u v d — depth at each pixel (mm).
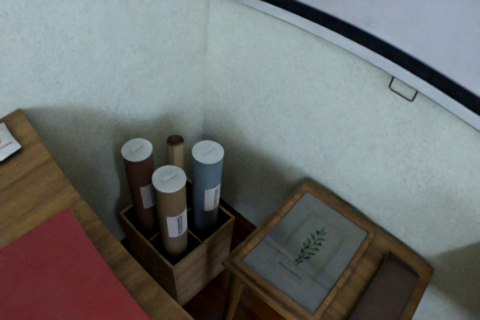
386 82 700
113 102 881
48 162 536
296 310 691
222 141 1264
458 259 763
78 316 302
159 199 784
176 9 860
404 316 702
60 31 626
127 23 763
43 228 368
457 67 522
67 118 779
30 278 319
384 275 777
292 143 1016
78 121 815
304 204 912
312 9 685
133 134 1021
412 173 764
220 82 1102
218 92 1135
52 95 704
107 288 331
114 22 730
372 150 822
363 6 598
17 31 545
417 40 555
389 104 723
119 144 994
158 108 1047
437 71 557
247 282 750
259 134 1100
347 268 773
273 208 1255
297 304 701
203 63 1092
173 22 882
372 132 796
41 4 553
